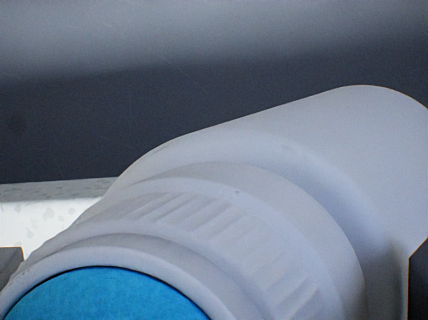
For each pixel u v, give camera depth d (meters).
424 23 0.482
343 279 0.093
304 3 0.496
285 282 0.084
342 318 0.090
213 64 0.515
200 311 0.075
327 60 0.498
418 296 0.096
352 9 0.490
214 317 0.075
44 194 0.261
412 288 0.100
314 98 0.149
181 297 0.075
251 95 0.513
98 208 0.094
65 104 0.543
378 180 0.113
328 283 0.090
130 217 0.082
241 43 0.509
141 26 0.522
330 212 0.104
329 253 0.093
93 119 0.540
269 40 0.505
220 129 0.107
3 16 0.543
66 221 0.252
